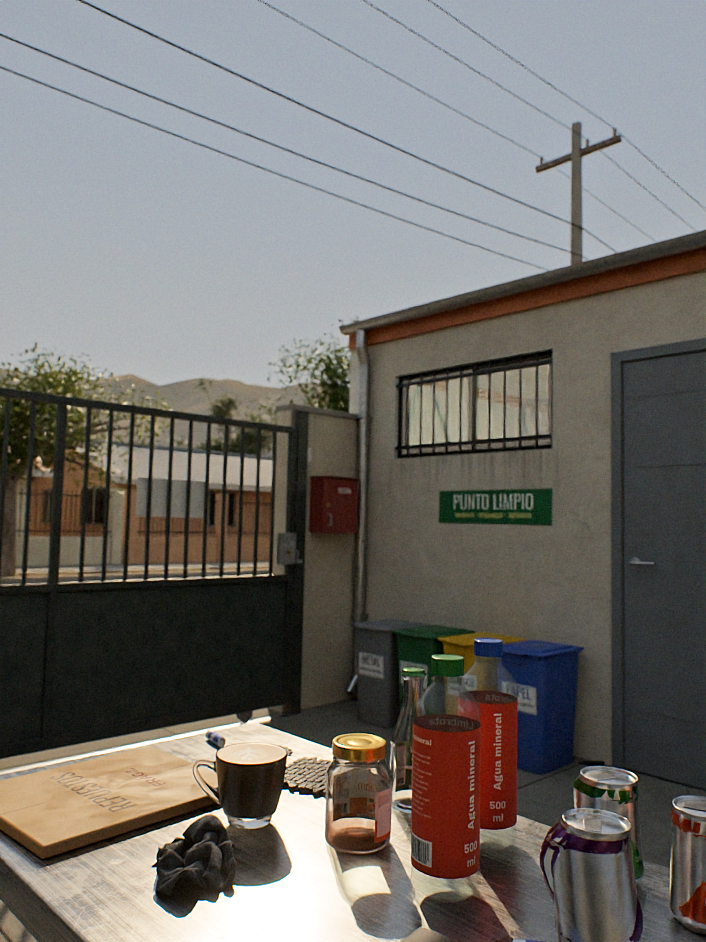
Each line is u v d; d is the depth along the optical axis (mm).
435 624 4599
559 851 608
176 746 1123
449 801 677
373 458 5094
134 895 677
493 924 641
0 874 743
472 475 4469
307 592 4782
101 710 3752
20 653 3492
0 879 742
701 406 3515
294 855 765
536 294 4197
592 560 3866
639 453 3721
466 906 671
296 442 4671
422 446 4782
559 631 3976
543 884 715
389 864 750
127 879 706
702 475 3490
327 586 4902
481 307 4475
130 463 3904
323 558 4887
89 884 695
